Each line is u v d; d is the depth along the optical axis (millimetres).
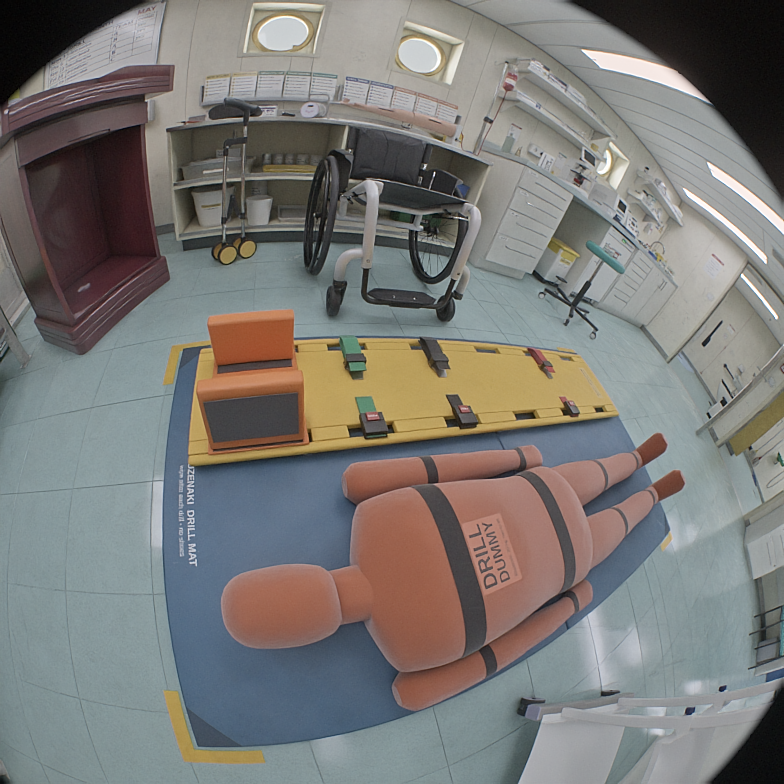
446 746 432
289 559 611
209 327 658
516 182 1149
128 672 400
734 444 1798
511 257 1645
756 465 2093
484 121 998
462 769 390
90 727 267
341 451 776
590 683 521
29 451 582
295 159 1282
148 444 707
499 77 730
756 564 771
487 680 515
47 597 410
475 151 1210
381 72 786
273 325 713
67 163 408
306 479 718
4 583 358
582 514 606
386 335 1113
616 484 918
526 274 2038
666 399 1654
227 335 697
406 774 383
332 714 442
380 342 972
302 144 1196
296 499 687
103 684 356
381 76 814
